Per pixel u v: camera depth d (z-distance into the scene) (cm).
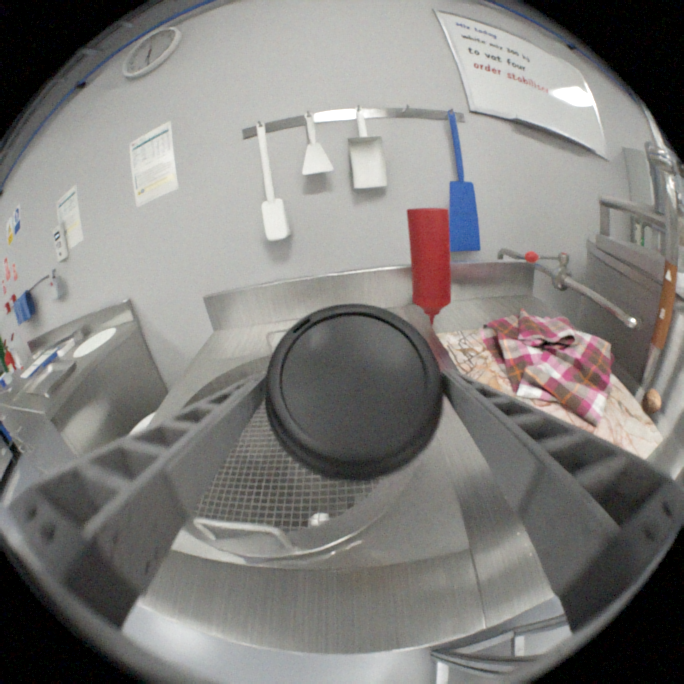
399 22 41.2
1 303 86.8
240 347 59.8
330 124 68.0
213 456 6.0
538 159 66.9
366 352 9.5
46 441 54.2
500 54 41.6
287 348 9.4
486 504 21.9
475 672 12.5
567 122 52.4
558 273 51.2
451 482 25.4
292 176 77.0
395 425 8.3
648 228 55.2
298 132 69.3
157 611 12.4
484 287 64.3
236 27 40.4
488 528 19.5
